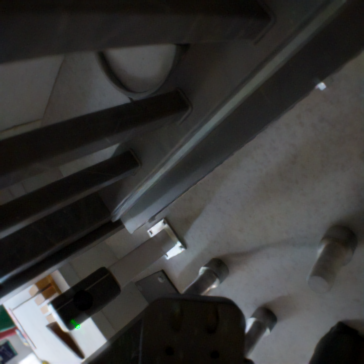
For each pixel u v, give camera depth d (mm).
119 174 232
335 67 148
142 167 248
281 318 340
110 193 294
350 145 225
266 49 150
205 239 370
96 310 311
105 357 377
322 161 244
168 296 141
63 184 202
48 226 263
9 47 61
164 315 133
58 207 202
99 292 321
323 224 264
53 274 528
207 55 173
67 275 504
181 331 131
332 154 237
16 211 176
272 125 261
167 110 180
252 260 335
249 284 352
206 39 119
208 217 352
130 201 292
